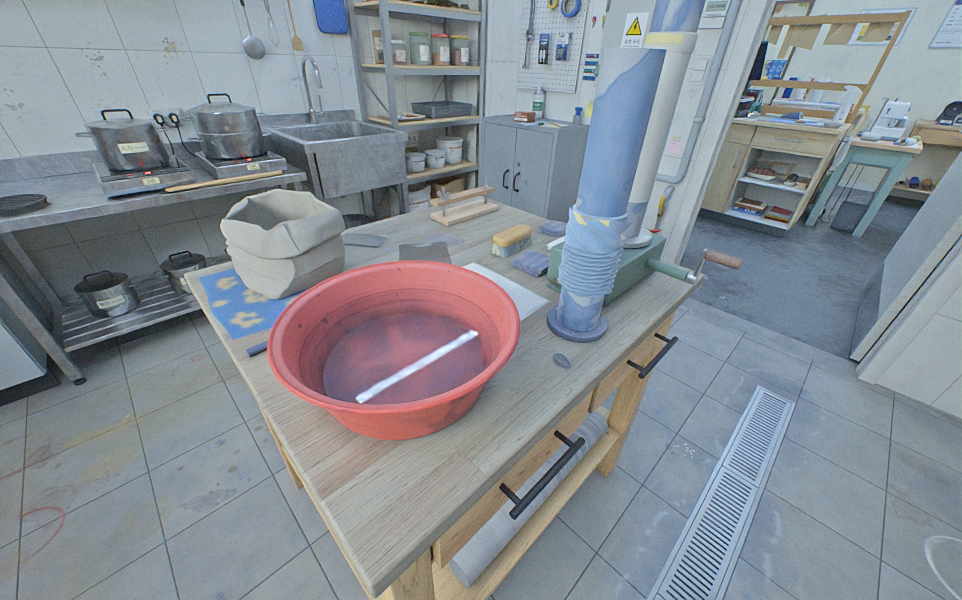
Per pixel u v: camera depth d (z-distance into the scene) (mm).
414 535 381
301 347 510
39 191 1473
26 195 1388
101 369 1646
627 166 501
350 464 445
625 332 678
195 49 1814
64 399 1501
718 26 1616
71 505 1156
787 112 3242
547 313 722
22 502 1161
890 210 3855
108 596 967
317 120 2315
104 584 988
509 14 2330
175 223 2039
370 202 2825
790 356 1853
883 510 1214
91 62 1604
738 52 1614
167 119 1817
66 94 1592
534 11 2185
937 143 3606
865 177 4434
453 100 2948
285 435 476
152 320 1679
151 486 1214
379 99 2550
